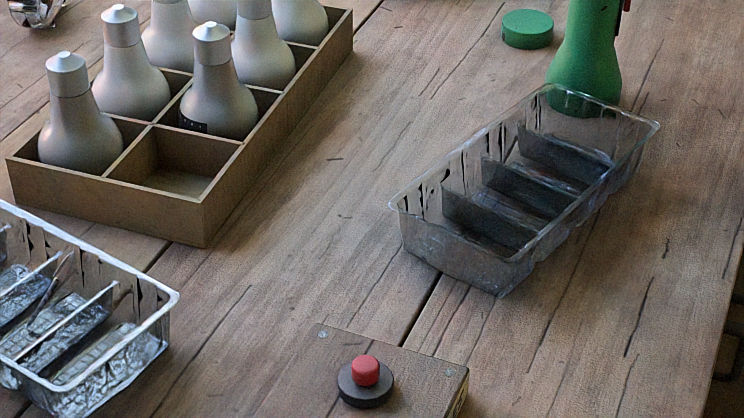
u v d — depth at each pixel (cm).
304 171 83.8
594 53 87.4
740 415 183.6
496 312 71.8
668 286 73.9
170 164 82.9
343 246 76.9
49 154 77.5
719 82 94.2
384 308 72.1
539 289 73.6
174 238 76.9
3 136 87.1
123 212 77.0
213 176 82.1
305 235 77.9
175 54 87.8
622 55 97.6
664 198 81.4
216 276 74.4
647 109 90.8
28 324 69.7
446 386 63.7
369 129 88.3
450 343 69.6
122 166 78.1
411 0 105.5
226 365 68.0
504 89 93.1
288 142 86.8
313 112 90.2
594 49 87.1
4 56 96.7
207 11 93.1
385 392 62.2
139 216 76.7
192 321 71.0
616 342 69.8
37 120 88.8
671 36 100.3
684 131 88.3
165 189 81.2
